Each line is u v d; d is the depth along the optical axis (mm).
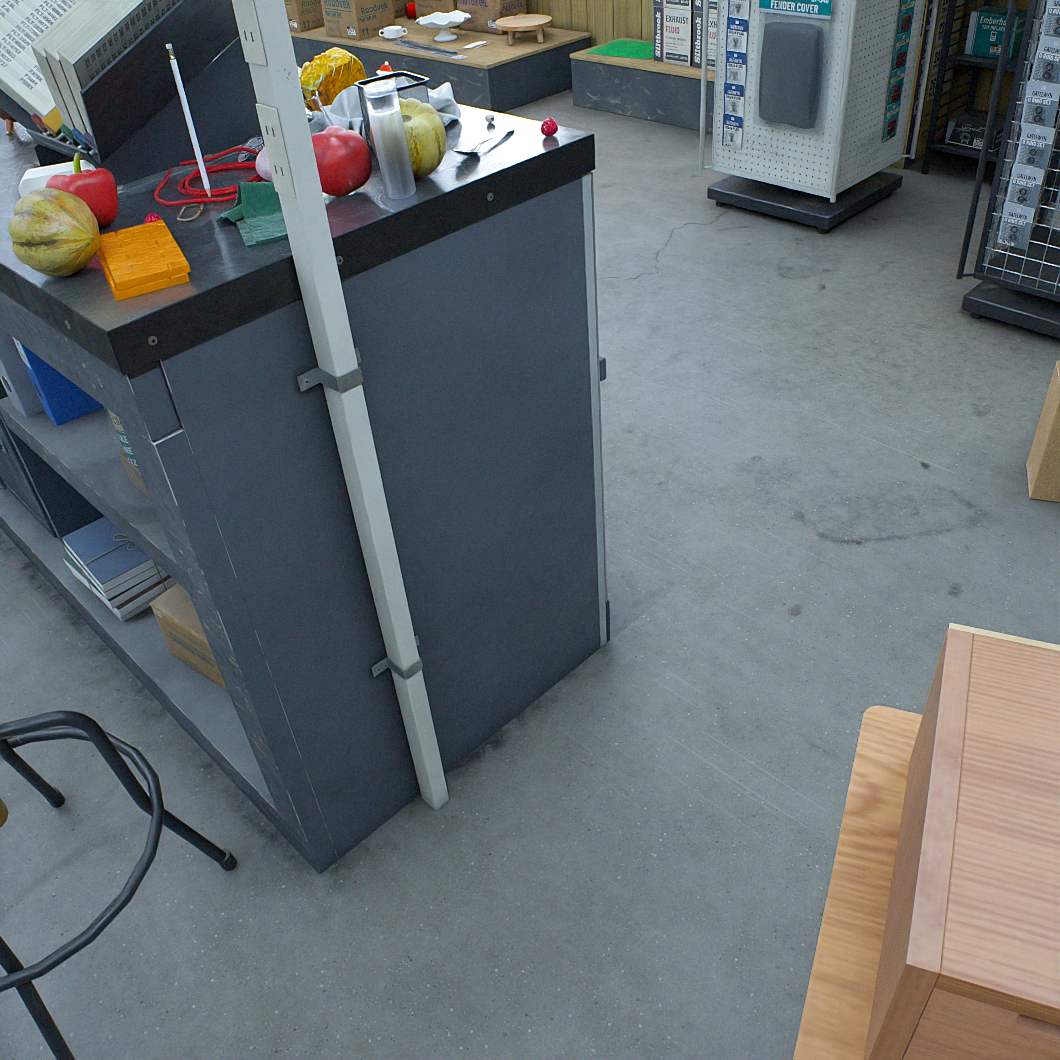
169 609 1777
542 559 1668
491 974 1437
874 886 703
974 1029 519
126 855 1644
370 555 1318
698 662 1894
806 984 1388
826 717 1764
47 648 2061
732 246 3402
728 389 2665
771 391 2641
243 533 1185
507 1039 1361
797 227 3494
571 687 1869
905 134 3532
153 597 1995
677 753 1728
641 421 2572
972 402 2529
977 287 2874
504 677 1737
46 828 1698
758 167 3476
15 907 1577
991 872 537
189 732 1827
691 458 2425
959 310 2925
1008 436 2399
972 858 545
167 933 1525
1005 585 1992
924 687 1800
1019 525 2135
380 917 1523
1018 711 623
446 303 1266
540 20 4946
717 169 3608
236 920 1535
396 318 1217
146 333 983
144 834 1675
